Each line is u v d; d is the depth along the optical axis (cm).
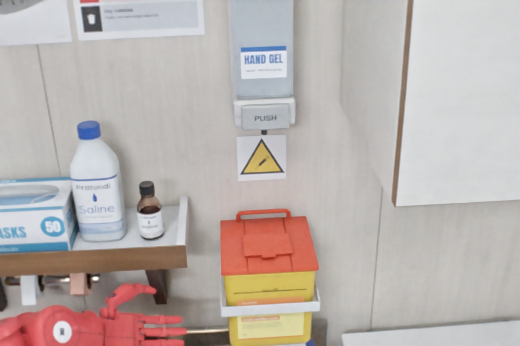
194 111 108.5
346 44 100.4
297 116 110.1
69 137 109.2
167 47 102.9
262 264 105.3
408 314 133.0
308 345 120.0
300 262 105.6
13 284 113.0
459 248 125.7
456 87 69.7
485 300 132.7
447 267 127.8
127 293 97.5
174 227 109.8
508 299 133.0
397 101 72.4
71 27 100.3
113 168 100.6
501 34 67.1
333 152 113.9
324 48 104.7
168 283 125.1
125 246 104.8
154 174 113.6
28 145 109.4
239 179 115.0
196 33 101.9
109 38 101.4
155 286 116.3
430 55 67.8
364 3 86.1
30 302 110.3
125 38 101.7
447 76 69.1
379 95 80.8
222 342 130.1
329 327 133.2
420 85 69.4
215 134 110.7
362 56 89.4
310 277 106.0
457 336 126.0
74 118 107.6
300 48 104.4
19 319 83.1
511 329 127.2
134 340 98.5
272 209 117.2
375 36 81.1
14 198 107.7
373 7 81.2
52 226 100.7
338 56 105.5
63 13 99.0
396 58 71.8
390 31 73.6
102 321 94.7
